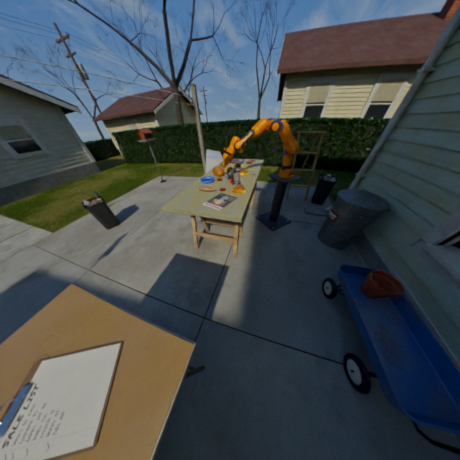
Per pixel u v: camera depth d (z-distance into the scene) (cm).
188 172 434.4
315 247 163.6
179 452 60.5
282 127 117.9
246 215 224.6
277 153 419.2
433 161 91.0
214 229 199.9
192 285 133.2
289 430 64.3
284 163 146.4
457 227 73.0
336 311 107.5
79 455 25.7
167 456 59.7
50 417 29.5
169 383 34.7
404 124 117.6
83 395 32.6
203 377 82.2
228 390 77.2
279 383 78.3
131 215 244.6
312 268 141.1
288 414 68.5
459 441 55.5
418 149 103.1
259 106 1364.4
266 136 396.7
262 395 74.9
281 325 102.9
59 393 32.7
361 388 66.3
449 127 83.0
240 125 392.5
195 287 131.5
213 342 96.7
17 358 38.6
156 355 39.6
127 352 40.2
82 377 35.3
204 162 340.1
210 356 90.4
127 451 26.3
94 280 140.8
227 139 431.0
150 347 41.1
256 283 131.9
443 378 57.9
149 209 258.1
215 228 201.6
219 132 427.9
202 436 64.3
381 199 117.6
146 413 30.6
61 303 52.6
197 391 77.3
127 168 543.2
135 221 227.9
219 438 63.6
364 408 67.5
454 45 83.0
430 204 90.3
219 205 106.5
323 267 141.1
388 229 121.8
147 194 316.8
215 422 67.8
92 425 28.7
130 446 26.8
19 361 38.1
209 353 91.8
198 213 100.4
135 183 383.4
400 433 59.9
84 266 156.3
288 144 129.2
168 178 403.1
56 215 258.3
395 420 63.1
